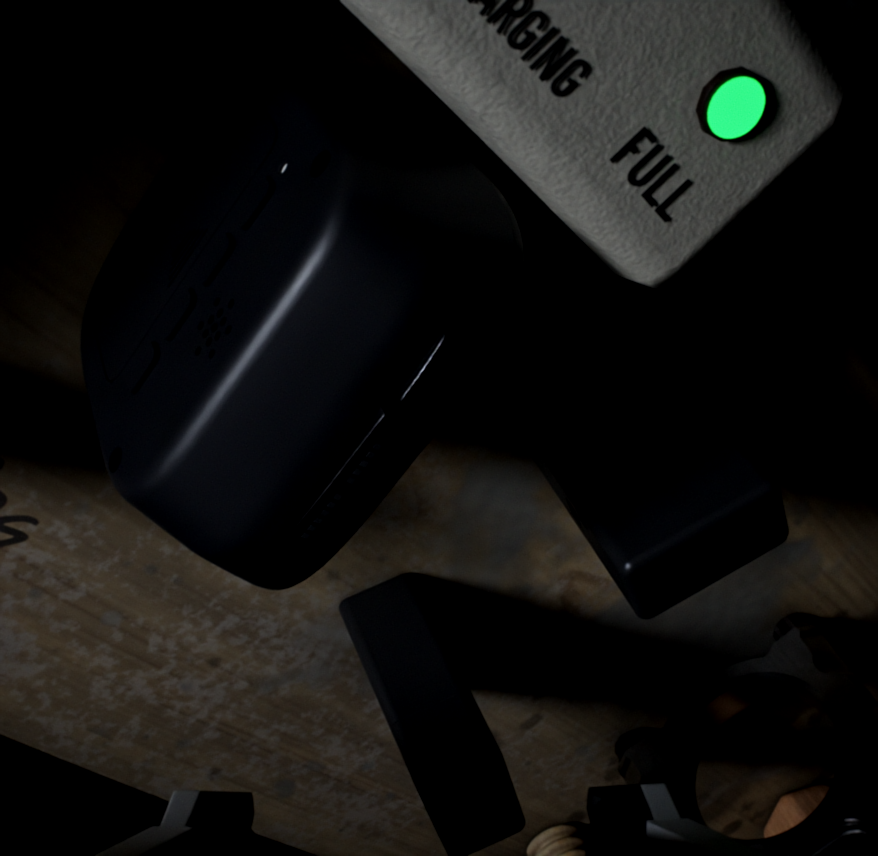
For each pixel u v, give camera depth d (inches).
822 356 12.50
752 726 16.64
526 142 6.87
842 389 12.93
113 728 12.10
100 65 8.10
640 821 8.26
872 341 13.76
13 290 8.88
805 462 13.46
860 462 13.84
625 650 14.35
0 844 51.53
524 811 15.82
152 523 10.69
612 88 6.78
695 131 7.16
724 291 11.44
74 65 8.03
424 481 11.54
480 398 11.17
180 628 11.58
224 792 8.73
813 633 14.76
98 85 8.18
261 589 11.65
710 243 7.81
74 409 9.70
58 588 10.75
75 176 8.52
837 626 15.86
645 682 14.92
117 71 8.17
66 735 11.93
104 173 8.59
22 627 10.87
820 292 11.96
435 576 12.40
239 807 8.51
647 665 14.71
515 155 6.98
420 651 11.39
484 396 11.17
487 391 11.15
